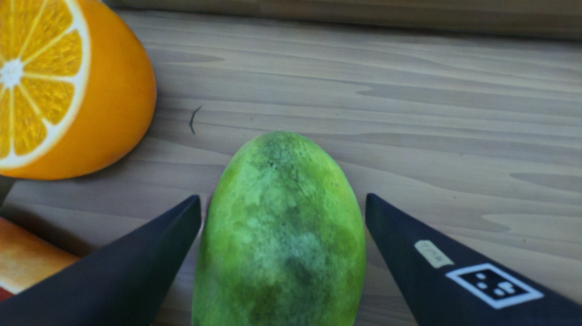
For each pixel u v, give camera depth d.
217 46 0.229
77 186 0.190
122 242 0.090
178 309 0.159
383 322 0.153
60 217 0.182
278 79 0.214
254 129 0.200
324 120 0.200
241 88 0.213
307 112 0.203
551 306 0.062
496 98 0.200
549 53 0.212
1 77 0.143
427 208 0.174
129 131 0.154
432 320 0.076
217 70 0.220
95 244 0.175
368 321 0.153
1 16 0.147
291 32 0.231
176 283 0.165
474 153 0.186
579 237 0.164
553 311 0.061
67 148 0.133
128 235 0.094
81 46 0.131
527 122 0.192
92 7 0.138
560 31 0.209
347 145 0.192
